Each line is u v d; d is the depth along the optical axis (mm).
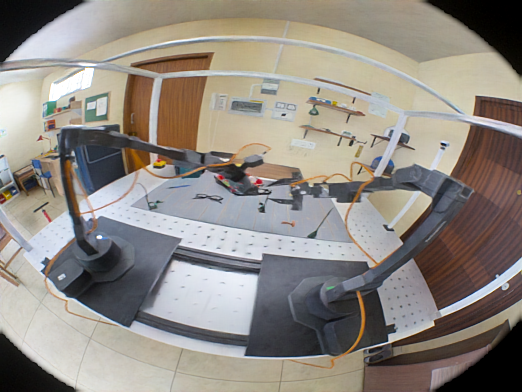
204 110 1362
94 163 1267
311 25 615
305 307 323
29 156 1326
